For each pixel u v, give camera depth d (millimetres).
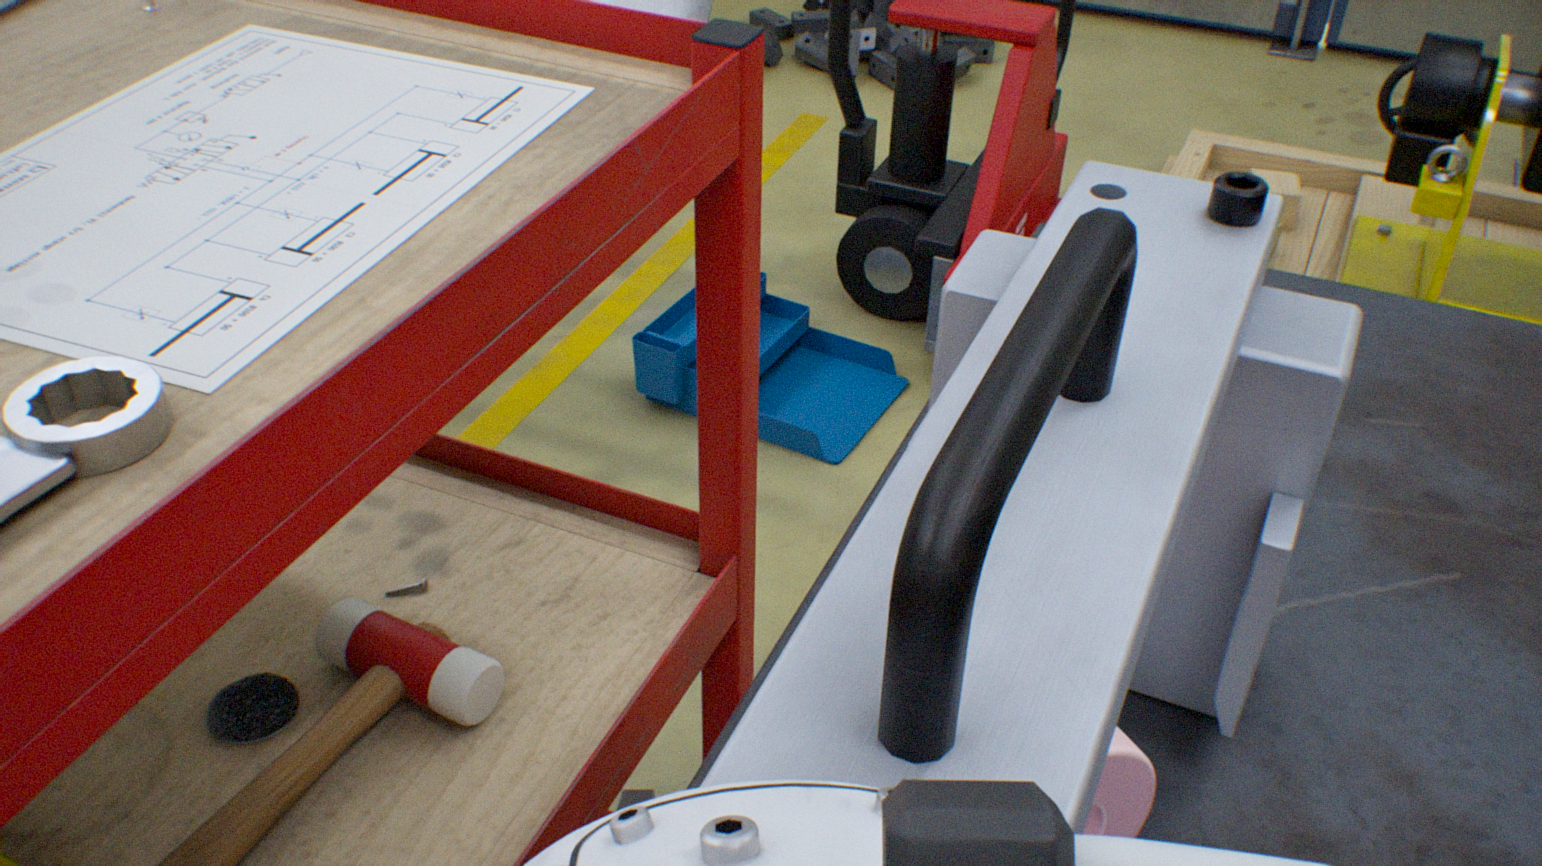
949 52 2056
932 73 2028
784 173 2638
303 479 459
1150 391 332
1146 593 276
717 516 877
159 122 668
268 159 639
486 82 715
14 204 600
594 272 608
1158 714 485
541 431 1965
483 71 726
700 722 1535
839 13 2062
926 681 228
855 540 287
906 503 296
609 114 689
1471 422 628
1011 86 1941
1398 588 539
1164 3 3227
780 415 1996
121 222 588
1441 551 557
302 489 460
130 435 454
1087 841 92
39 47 743
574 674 838
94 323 525
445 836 744
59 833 743
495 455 974
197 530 419
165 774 776
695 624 850
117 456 454
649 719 819
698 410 835
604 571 912
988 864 88
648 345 1933
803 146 2734
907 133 2089
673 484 1872
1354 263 2020
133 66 724
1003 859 88
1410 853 441
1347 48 3132
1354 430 621
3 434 471
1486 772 467
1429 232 2041
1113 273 282
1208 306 364
